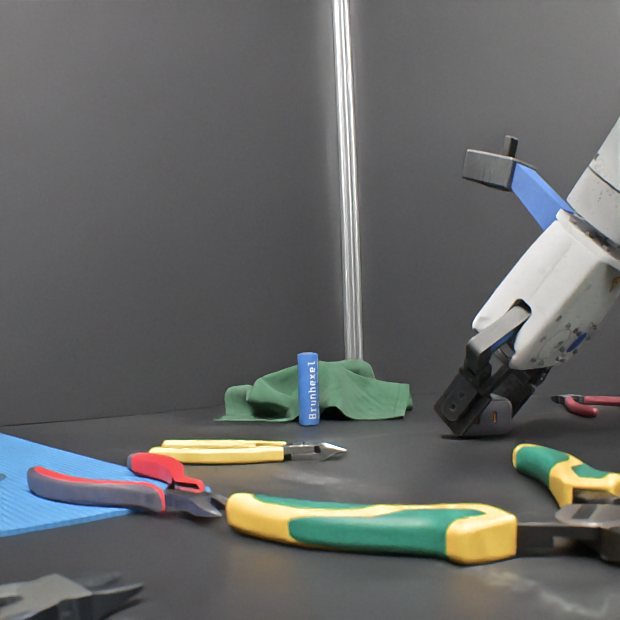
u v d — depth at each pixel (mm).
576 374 749
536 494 294
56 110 636
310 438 512
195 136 775
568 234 403
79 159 657
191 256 765
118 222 692
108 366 675
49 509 276
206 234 783
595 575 182
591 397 643
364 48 969
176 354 742
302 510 234
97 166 673
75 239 652
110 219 684
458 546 204
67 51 645
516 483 321
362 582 196
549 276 409
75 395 644
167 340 734
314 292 922
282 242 879
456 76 862
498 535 205
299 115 917
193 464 407
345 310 964
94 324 665
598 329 732
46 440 501
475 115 844
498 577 191
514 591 178
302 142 919
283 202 884
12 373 593
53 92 633
